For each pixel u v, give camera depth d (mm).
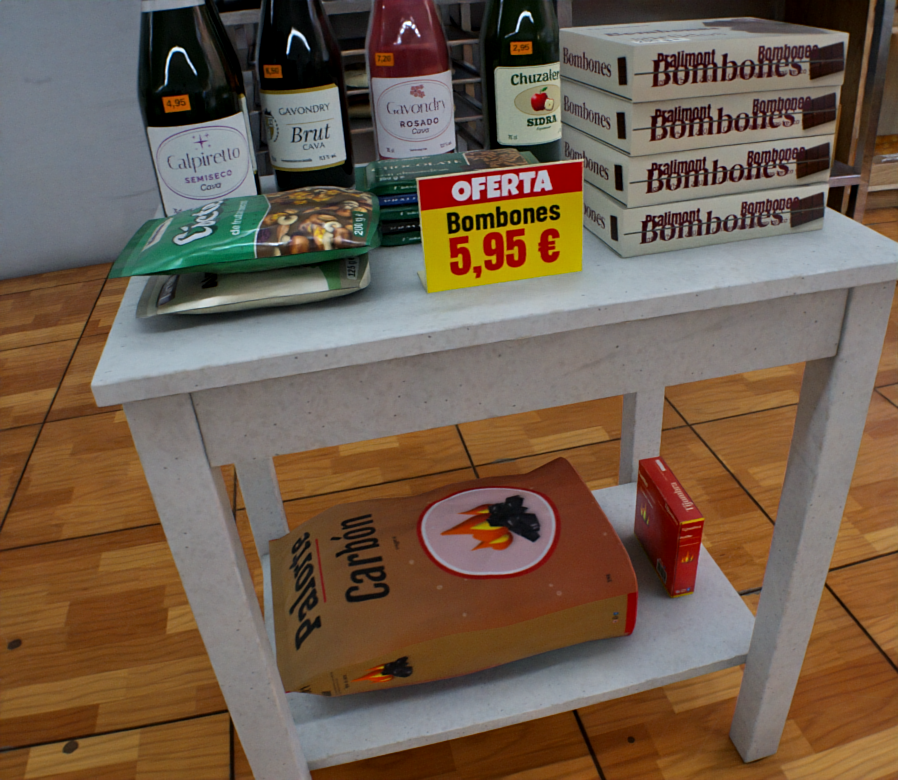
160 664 1116
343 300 572
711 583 987
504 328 535
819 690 1016
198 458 541
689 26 618
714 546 1275
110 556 1325
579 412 1646
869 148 2315
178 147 633
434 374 558
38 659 1127
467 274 573
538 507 940
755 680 872
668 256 613
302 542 945
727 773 923
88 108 2353
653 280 574
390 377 551
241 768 964
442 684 877
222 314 563
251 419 540
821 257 598
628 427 1149
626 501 1139
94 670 1108
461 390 570
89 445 1632
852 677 1029
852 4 2338
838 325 625
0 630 1179
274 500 1041
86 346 2050
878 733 950
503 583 848
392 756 974
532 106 801
